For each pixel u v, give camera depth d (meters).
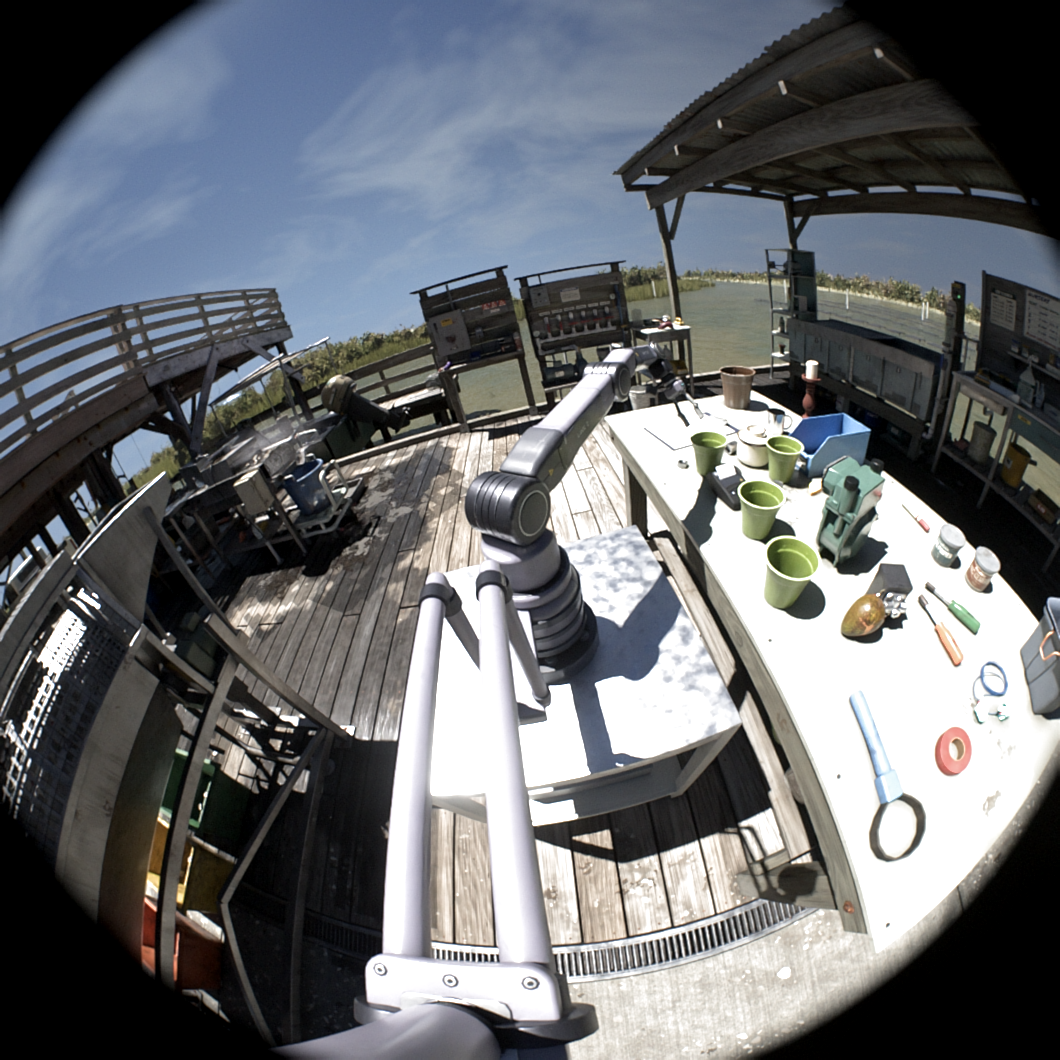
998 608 0.260
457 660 0.703
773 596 0.551
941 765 0.167
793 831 0.496
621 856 0.762
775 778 0.654
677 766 0.845
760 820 0.699
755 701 0.885
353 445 5.377
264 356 5.645
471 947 0.528
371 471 4.035
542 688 0.366
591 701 0.564
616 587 0.773
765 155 1.146
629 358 0.686
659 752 0.452
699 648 0.589
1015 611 0.218
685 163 2.267
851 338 2.159
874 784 0.229
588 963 0.444
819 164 1.455
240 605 2.379
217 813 0.783
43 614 0.295
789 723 0.410
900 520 0.586
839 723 0.339
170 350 3.278
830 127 0.592
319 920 0.556
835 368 2.534
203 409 4.020
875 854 0.142
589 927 0.559
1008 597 0.251
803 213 2.489
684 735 0.462
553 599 0.537
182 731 0.894
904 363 1.623
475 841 0.897
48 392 1.135
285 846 0.828
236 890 0.563
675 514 0.886
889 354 1.761
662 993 0.272
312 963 0.364
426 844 0.095
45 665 0.284
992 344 0.833
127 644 0.571
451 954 0.522
